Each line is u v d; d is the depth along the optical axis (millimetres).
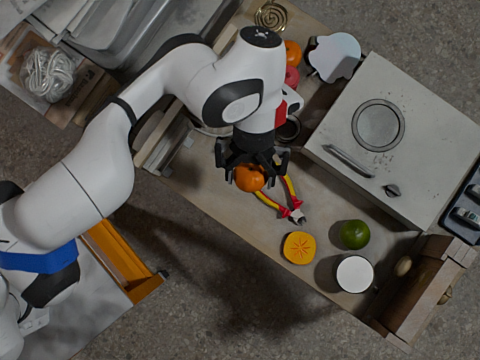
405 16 2481
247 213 1696
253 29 1157
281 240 1694
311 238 1673
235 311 2443
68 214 1054
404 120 1574
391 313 1600
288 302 2444
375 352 2437
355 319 2442
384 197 1567
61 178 1058
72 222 1061
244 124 1240
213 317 2442
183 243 2452
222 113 1129
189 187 1699
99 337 2440
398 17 2481
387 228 1695
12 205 1123
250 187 1388
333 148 1537
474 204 1695
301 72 1709
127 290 2228
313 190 1698
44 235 1053
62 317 1718
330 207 1697
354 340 2439
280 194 1698
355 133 1567
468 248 1477
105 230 2235
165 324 2442
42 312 1679
